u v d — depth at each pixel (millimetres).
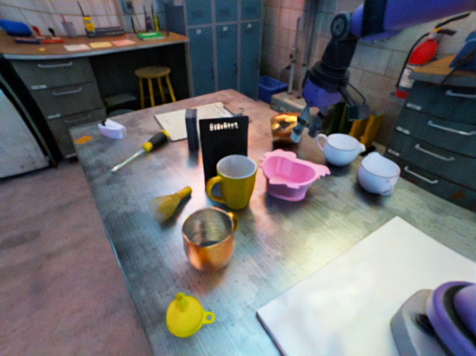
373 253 504
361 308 421
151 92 2344
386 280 459
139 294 457
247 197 590
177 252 526
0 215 1827
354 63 2466
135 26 2558
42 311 1313
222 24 2577
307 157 792
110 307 1315
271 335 399
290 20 2899
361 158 786
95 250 1588
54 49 1899
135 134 908
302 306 425
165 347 392
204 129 625
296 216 601
